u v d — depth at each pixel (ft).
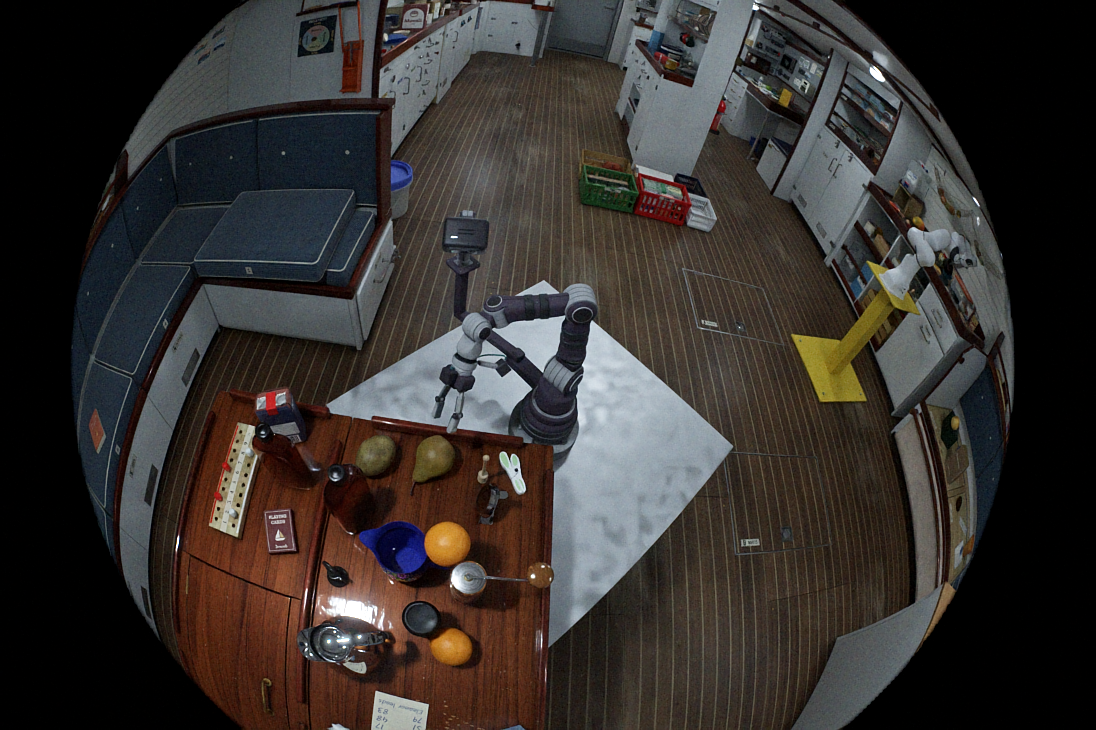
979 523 4.160
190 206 5.831
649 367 7.209
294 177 5.581
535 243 8.566
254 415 2.959
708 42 8.082
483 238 2.940
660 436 3.988
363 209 6.314
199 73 4.380
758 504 6.022
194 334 5.182
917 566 5.155
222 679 1.604
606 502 3.523
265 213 5.227
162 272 4.688
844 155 9.404
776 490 6.213
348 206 5.613
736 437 6.684
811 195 11.291
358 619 2.152
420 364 3.991
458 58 12.984
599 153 10.598
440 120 11.449
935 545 4.833
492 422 3.780
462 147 10.543
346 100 4.976
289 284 5.288
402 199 8.125
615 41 18.417
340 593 2.381
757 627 4.829
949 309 5.878
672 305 8.223
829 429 7.154
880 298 6.496
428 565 2.418
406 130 9.875
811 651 4.561
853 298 9.551
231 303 5.553
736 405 7.073
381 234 6.292
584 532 3.341
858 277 9.653
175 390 4.752
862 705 2.321
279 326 5.950
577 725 3.849
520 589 2.650
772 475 6.368
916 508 5.834
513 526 2.904
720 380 7.334
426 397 3.804
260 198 5.422
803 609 5.014
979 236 5.275
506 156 10.557
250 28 4.787
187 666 1.418
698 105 9.590
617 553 3.274
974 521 4.601
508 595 2.612
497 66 15.690
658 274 8.701
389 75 7.289
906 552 5.693
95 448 2.820
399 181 7.681
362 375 6.167
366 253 5.846
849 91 8.821
